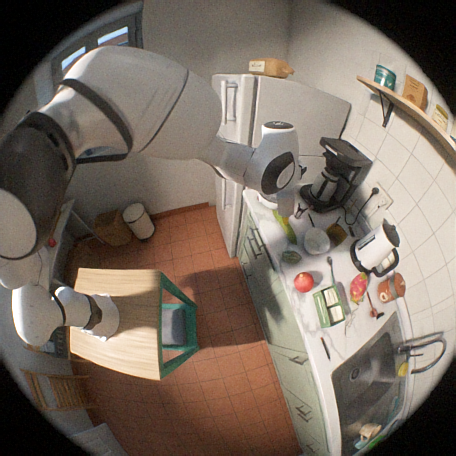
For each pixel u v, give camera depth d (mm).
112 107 64
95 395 623
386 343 360
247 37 463
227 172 344
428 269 265
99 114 65
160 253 1582
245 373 994
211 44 500
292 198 418
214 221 1813
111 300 459
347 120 536
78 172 955
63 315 199
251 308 1312
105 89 52
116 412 575
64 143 51
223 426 671
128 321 428
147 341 400
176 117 104
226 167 336
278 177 286
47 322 138
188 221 1808
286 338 679
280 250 601
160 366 372
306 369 469
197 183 1594
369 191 578
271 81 368
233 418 730
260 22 320
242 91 398
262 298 951
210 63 643
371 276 526
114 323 400
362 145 520
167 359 1034
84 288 468
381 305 445
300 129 568
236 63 670
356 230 658
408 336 297
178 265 1518
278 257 585
